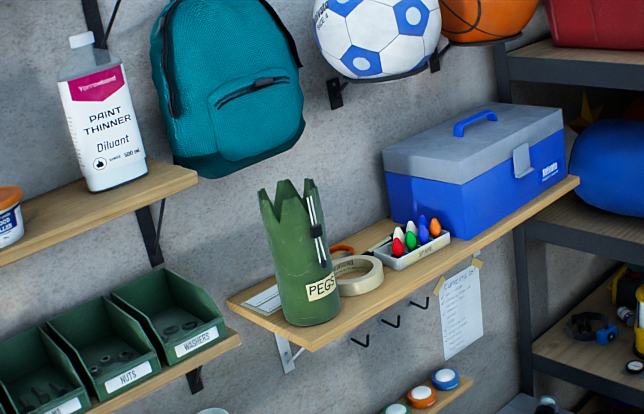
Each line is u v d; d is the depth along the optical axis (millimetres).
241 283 1255
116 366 996
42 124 986
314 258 1065
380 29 1061
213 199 1192
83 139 912
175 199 1147
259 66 1038
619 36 1395
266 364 1319
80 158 927
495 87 1605
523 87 1673
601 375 1627
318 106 1297
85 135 911
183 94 993
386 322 1475
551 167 1416
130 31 1048
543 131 1378
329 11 1088
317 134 1306
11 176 969
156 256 1137
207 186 1180
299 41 1247
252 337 1289
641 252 1416
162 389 1185
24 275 1003
